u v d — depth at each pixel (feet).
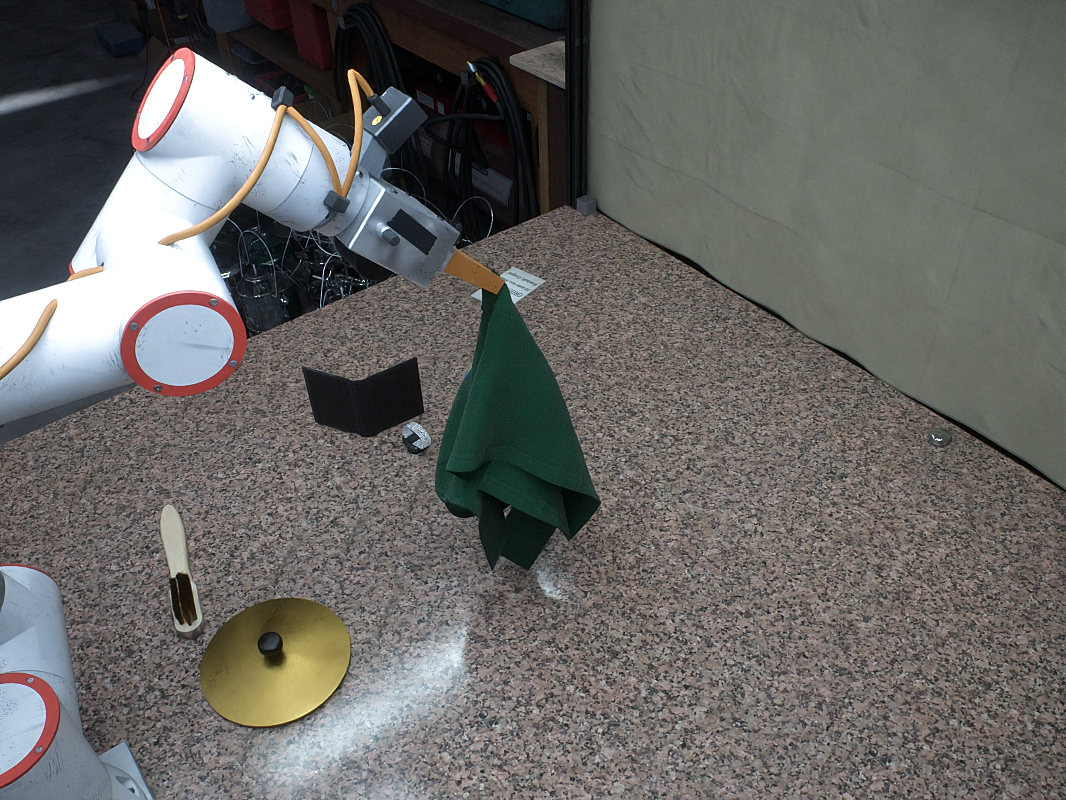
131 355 1.944
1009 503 4.057
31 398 1.921
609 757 3.240
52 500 4.251
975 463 4.247
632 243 5.743
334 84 10.989
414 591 3.808
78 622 3.733
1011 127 3.614
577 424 4.531
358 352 5.010
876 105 4.072
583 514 3.498
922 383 4.513
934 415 4.498
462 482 3.117
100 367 1.951
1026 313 3.929
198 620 3.666
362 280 9.367
